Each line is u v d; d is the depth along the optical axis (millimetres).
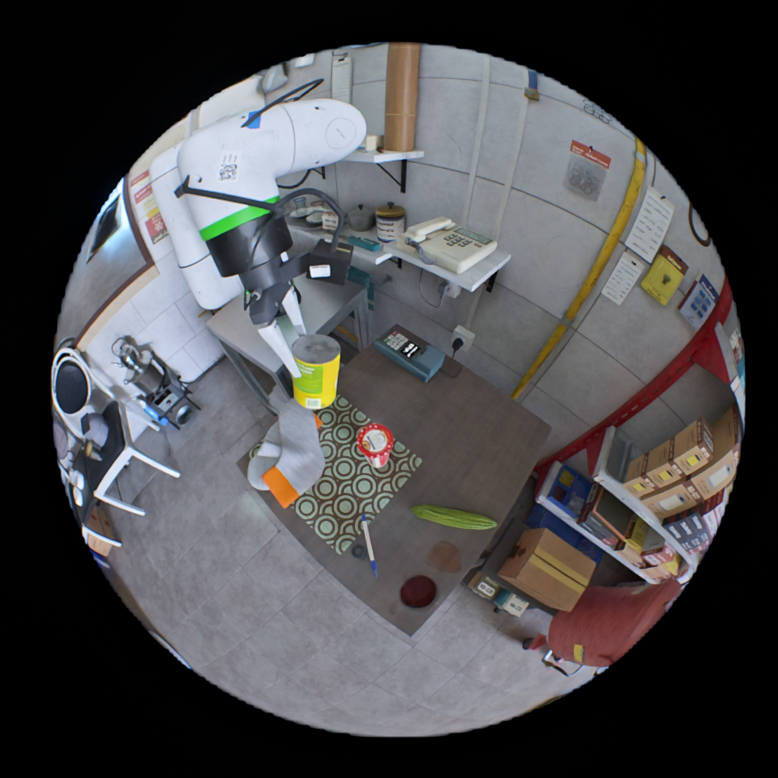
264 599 873
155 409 1083
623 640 268
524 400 950
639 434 628
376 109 472
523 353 813
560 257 520
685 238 229
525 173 424
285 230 244
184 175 136
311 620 846
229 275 232
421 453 594
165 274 959
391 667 732
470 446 605
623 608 422
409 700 604
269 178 193
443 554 472
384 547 478
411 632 378
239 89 351
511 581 603
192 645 579
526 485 1228
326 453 581
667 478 415
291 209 1075
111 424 770
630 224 334
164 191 288
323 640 794
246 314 798
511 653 742
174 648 466
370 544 473
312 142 189
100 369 811
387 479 555
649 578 616
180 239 410
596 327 565
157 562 837
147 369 951
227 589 865
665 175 148
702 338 306
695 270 252
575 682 457
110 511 898
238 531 1041
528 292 654
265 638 753
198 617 725
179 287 1080
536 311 676
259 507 1121
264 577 935
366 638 818
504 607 670
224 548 981
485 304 791
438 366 699
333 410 642
